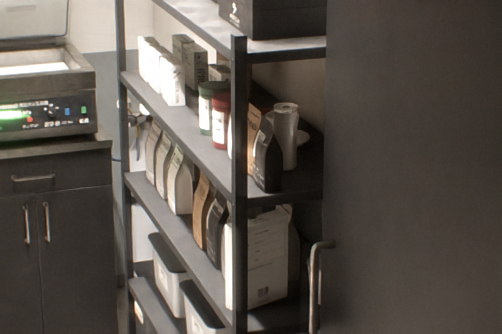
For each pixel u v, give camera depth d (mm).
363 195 2475
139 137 4402
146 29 4824
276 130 2860
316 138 3128
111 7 4747
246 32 2742
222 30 2805
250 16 2699
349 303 2615
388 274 2398
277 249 2944
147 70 3635
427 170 2180
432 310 2224
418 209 2234
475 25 1955
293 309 2941
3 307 4358
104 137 4291
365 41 2381
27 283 4360
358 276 2549
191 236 3376
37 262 4347
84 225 4363
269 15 2697
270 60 2627
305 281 3094
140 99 3519
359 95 2439
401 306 2355
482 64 1947
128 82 3651
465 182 2047
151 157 3740
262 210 3566
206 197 3245
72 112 4242
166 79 3409
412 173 2242
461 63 2014
